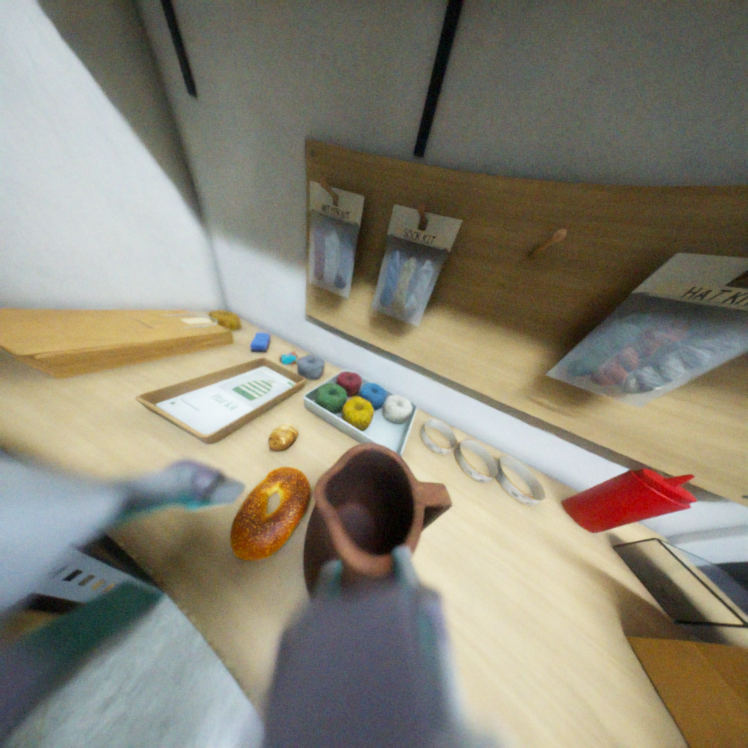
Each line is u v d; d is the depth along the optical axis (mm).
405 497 198
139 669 564
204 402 370
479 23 282
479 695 202
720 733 224
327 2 335
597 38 257
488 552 298
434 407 554
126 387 366
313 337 646
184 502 100
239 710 549
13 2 394
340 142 390
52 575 389
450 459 434
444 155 335
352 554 127
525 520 364
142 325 461
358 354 593
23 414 298
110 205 497
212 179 553
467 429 538
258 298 680
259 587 209
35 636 84
